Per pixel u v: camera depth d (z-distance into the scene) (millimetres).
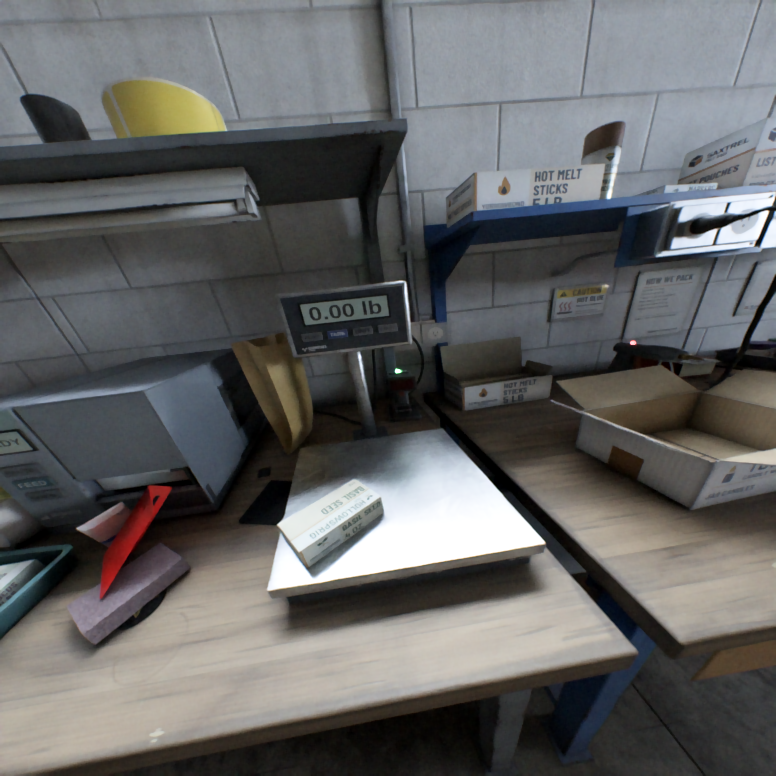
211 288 754
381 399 933
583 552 342
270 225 705
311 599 300
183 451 413
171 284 739
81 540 445
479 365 858
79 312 744
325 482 445
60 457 389
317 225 717
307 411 657
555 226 598
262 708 233
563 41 614
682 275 884
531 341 933
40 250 675
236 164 452
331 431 735
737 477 359
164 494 430
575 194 536
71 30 530
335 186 576
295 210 697
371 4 558
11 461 383
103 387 406
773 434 455
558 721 590
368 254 708
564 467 492
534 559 334
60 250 680
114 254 696
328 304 470
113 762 218
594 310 903
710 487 359
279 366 567
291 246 731
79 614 302
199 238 701
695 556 317
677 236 470
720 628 252
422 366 780
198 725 227
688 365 789
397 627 280
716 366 891
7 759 220
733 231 477
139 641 293
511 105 653
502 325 896
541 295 866
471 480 412
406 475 440
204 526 446
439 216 738
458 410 779
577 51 624
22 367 790
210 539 418
